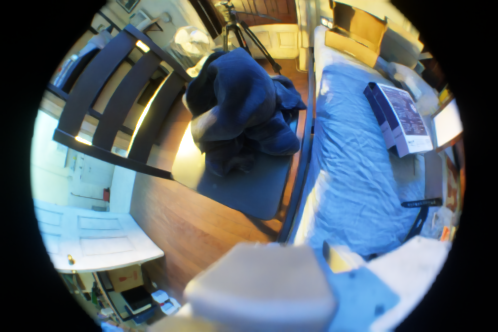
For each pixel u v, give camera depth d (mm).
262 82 200
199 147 376
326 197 194
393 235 114
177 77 342
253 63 187
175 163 418
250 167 323
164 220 940
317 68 406
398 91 106
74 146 91
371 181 164
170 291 754
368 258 126
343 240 158
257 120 248
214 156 318
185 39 496
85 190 1084
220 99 229
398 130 113
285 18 518
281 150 281
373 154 171
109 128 192
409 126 93
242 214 767
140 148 303
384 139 163
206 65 196
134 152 286
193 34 520
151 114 308
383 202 144
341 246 74
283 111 330
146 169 328
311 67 504
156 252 802
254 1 390
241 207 316
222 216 800
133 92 225
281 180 304
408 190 118
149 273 879
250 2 403
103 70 100
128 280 651
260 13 518
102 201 1558
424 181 91
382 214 140
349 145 192
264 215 296
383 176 155
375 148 171
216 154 326
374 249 126
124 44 108
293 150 285
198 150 398
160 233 927
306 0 218
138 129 282
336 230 168
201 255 773
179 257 818
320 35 296
